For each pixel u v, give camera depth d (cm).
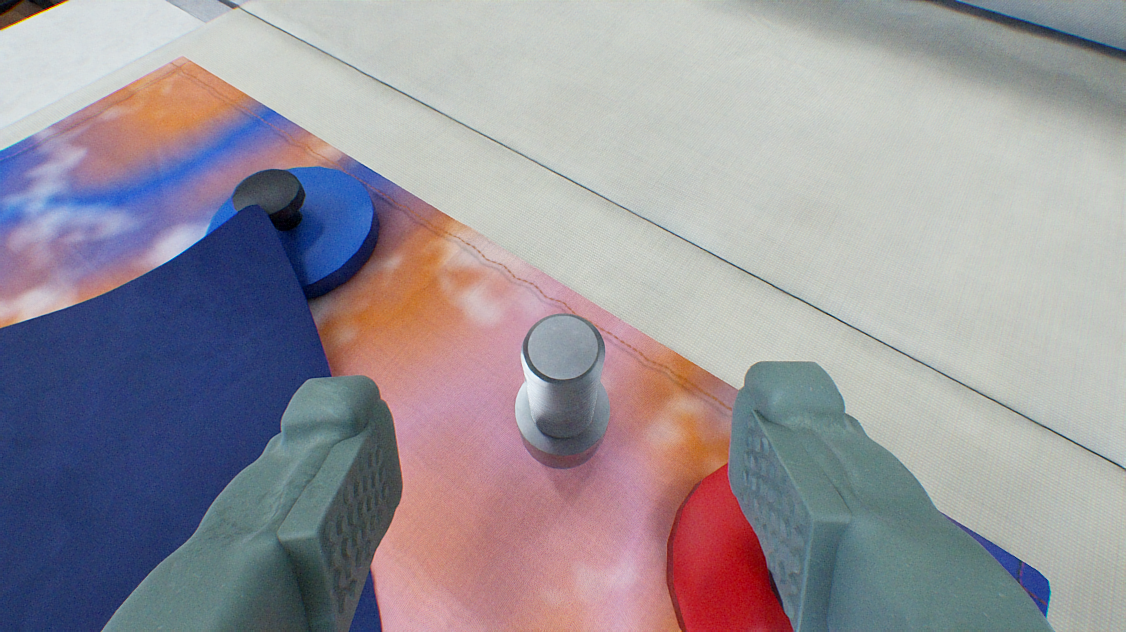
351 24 29.2
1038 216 21.4
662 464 15.8
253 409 16.3
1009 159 23.3
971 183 22.5
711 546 13.4
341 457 8.0
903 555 5.8
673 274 19.8
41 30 29.1
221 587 5.7
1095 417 16.8
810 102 25.4
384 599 13.9
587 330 11.0
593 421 14.5
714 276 19.8
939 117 24.8
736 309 19.0
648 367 17.6
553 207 21.7
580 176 22.7
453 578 14.1
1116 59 27.4
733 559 13.2
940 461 16.0
